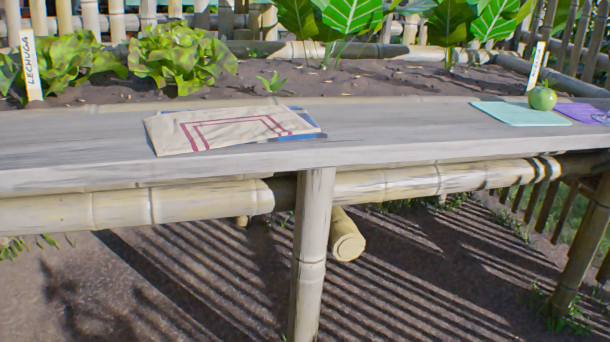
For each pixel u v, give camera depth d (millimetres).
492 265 1556
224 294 1329
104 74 971
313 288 865
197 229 1635
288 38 5826
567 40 1490
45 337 1085
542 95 817
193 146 542
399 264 1533
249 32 1347
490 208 1951
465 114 774
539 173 1040
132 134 575
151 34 1076
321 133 602
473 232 1756
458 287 1434
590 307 1353
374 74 1151
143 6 1271
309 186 759
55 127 580
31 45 652
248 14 1426
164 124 598
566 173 1074
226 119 633
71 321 1153
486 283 1459
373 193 894
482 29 1101
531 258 1607
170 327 1183
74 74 820
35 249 1422
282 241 1611
